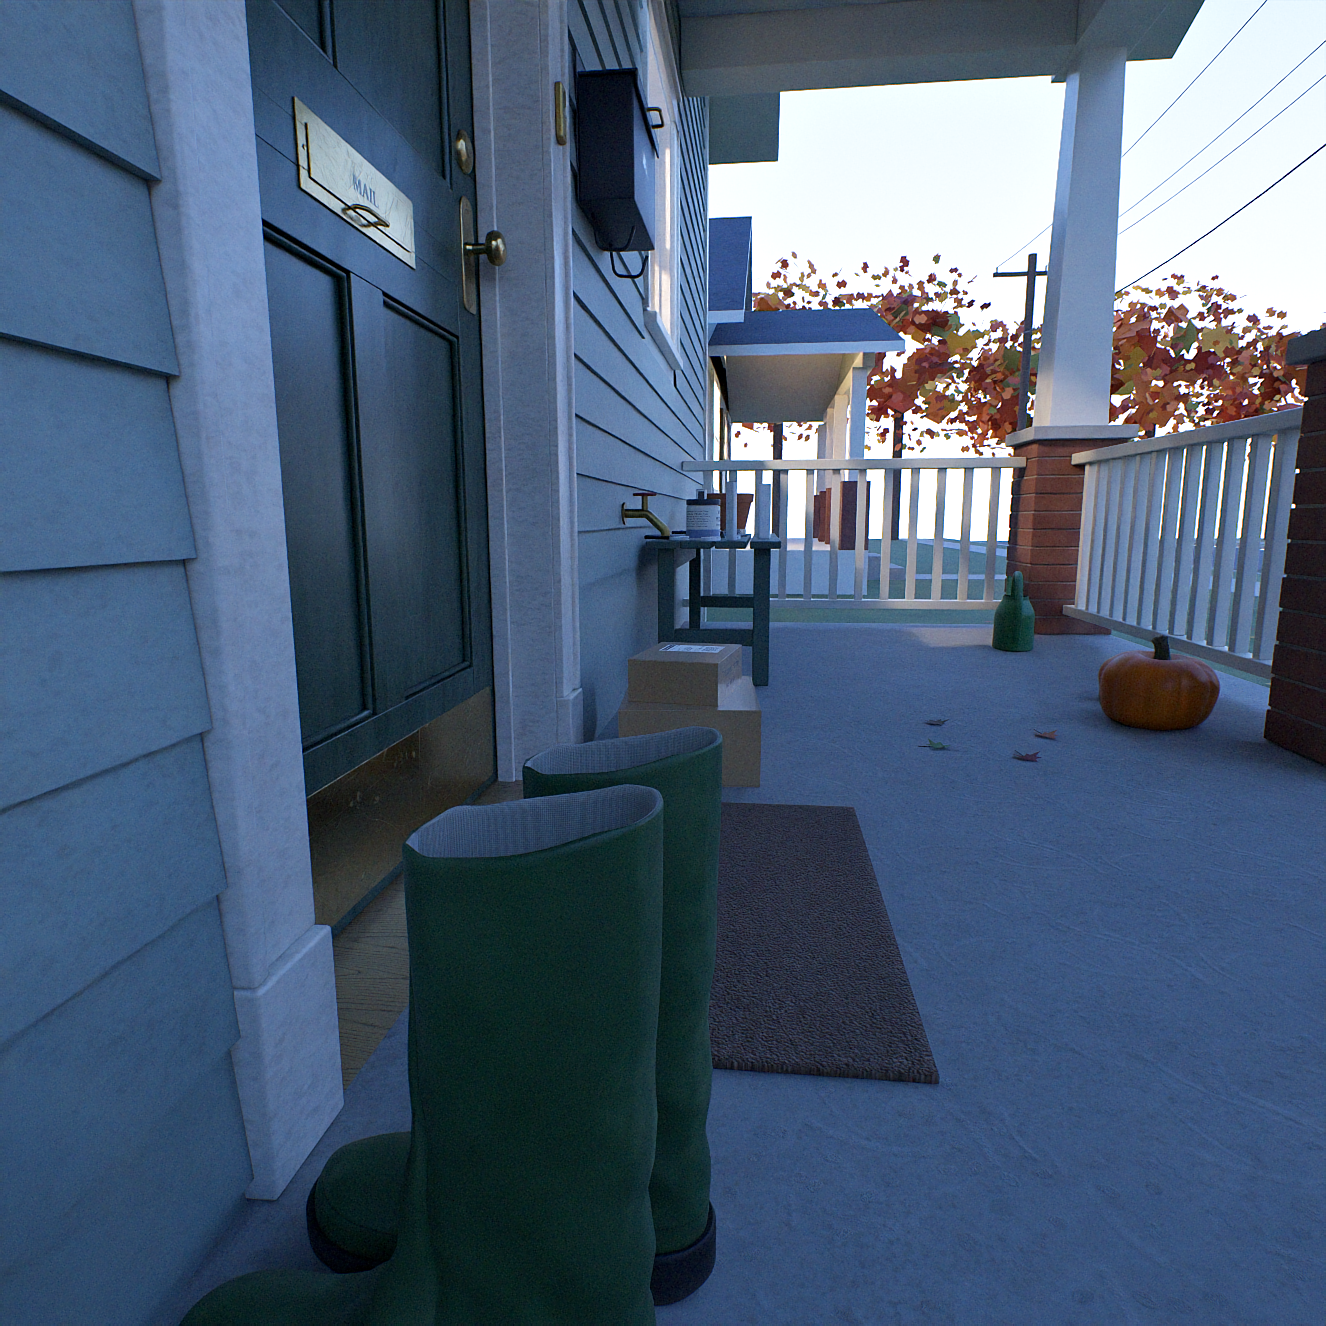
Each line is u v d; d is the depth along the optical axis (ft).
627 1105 1.320
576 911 1.231
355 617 3.579
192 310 1.770
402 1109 2.450
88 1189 1.576
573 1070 1.278
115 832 1.656
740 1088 2.535
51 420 1.493
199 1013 1.901
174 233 1.745
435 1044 1.323
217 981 1.968
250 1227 2.043
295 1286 1.684
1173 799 5.109
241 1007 2.023
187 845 1.853
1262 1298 1.848
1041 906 3.712
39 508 1.456
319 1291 1.657
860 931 3.436
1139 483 9.884
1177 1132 2.347
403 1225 1.441
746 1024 2.808
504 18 4.693
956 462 12.446
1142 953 3.309
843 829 4.561
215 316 1.884
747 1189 2.153
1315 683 5.846
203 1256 1.953
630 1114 1.327
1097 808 4.957
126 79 1.644
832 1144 2.307
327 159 3.173
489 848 1.504
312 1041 2.265
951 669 9.504
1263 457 7.518
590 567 6.163
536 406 5.023
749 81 12.065
